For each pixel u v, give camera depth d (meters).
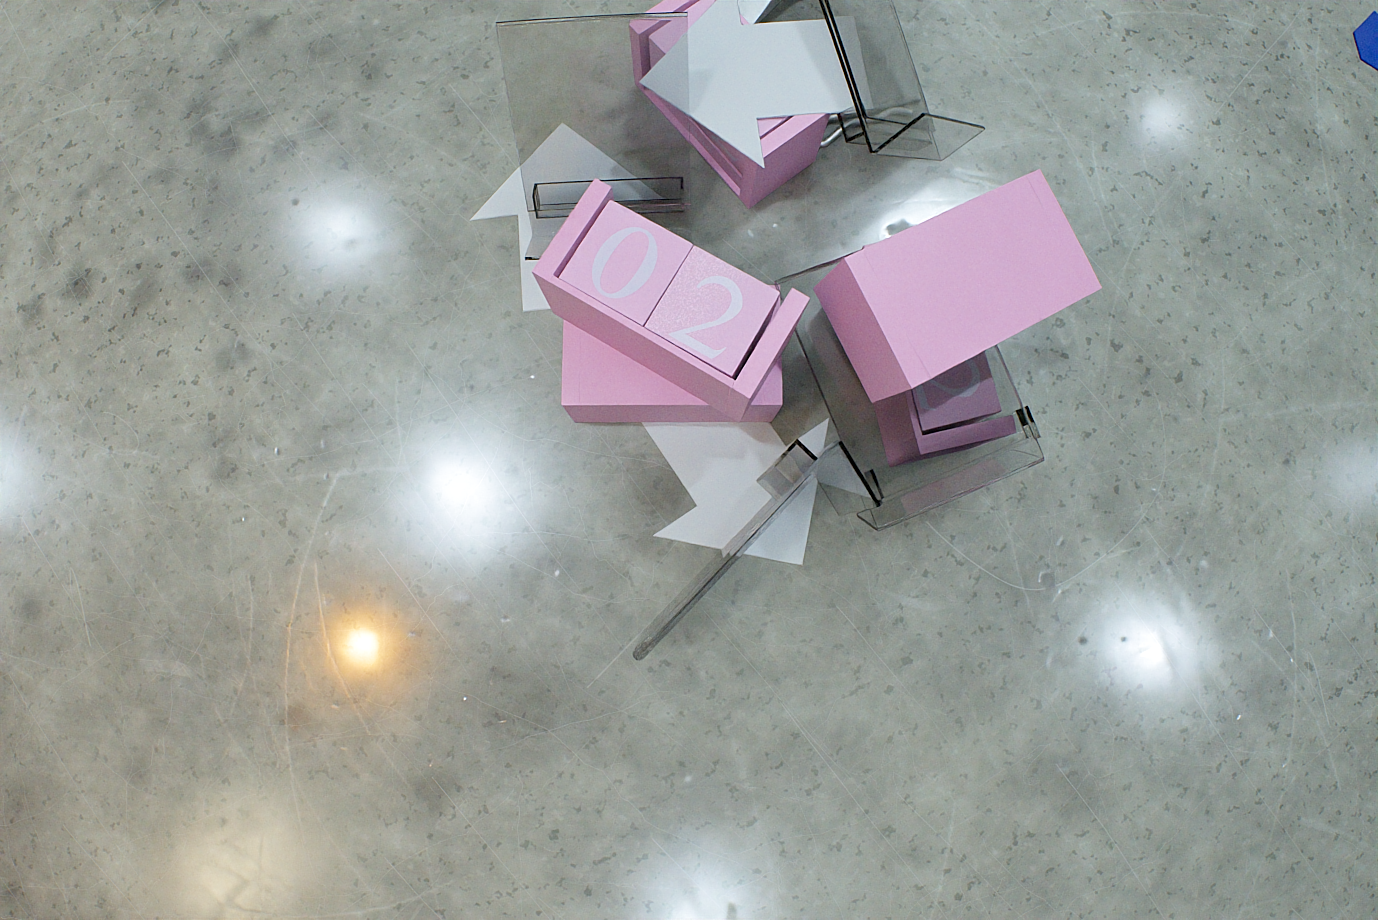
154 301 0.546
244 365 0.539
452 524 0.525
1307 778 0.499
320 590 0.521
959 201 0.549
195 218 0.553
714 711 0.511
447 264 0.546
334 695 0.513
